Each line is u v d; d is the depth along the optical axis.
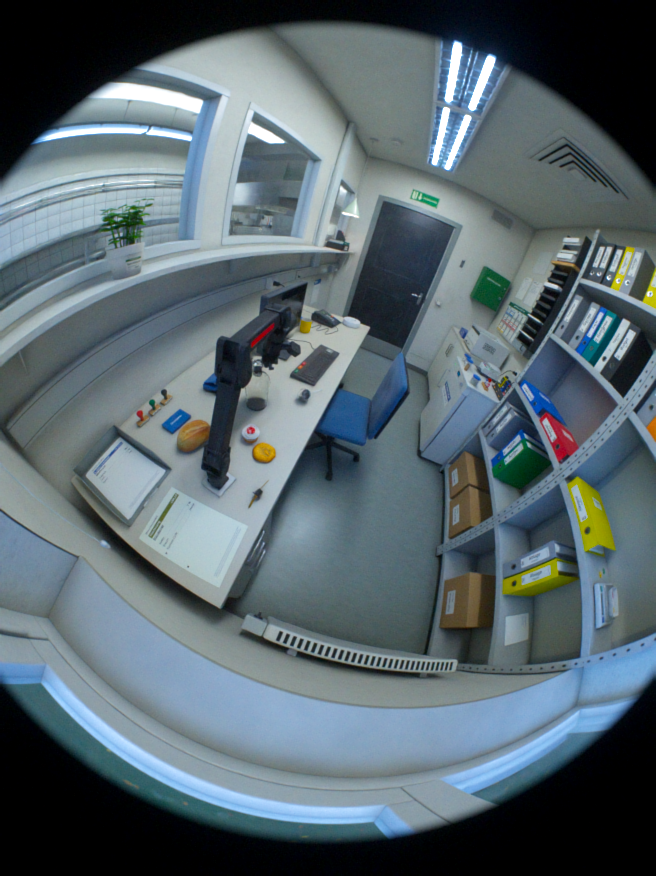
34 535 0.132
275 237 1.144
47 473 0.395
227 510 0.658
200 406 0.907
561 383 1.035
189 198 0.507
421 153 0.969
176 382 0.969
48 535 0.173
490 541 1.157
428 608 1.148
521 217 1.213
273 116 0.366
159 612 0.307
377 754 0.113
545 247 1.141
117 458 0.634
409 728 0.155
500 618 0.618
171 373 0.949
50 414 0.368
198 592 0.471
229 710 0.155
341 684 0.324
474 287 2.120
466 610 0.858
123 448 0.667
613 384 0.457
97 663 0.114
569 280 0.724
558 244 0.929
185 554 0.528
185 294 0.795
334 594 1.149
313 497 1.562
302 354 1.358
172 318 0.767
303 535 1.365
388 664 0.473
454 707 0.178
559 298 0.847
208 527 0.603
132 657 0.160
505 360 1.867
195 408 0.893
